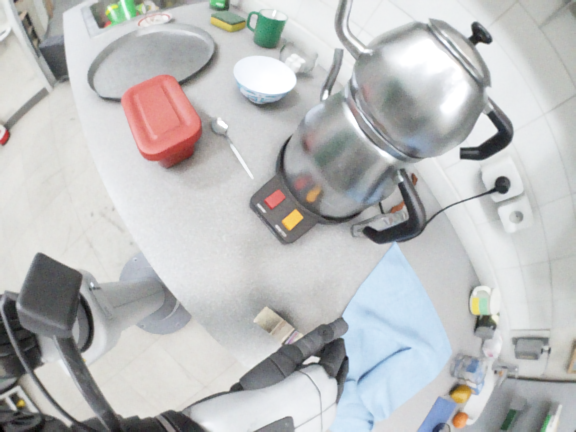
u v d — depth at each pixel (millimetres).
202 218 286
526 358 317
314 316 297
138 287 598
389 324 318
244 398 83
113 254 903
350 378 262
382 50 122
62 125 904
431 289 393
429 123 127
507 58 167
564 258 206
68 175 877
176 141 228
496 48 173
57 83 912
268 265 299
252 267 290
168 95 244
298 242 323
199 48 376
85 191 912
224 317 257
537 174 229
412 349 314
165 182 281
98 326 260
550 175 200
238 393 87
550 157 186
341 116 196
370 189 227
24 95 612
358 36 368
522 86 174
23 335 84
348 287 329
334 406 100
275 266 301
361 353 282
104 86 275
